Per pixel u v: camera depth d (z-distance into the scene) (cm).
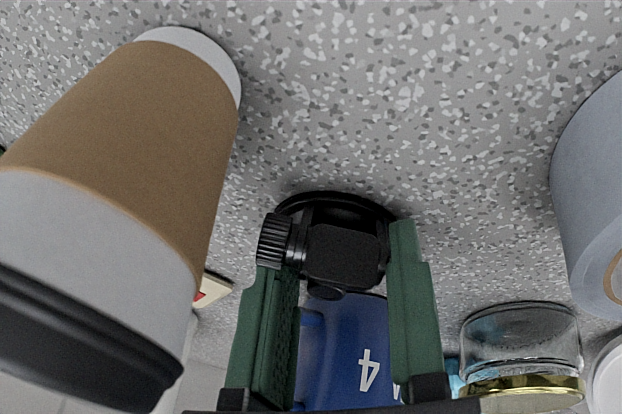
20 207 6.2
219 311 32.7
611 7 8.6
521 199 15.6
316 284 17.4
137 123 8.4
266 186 18.0
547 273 19.7
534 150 13.4
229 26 11.7
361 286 13.6
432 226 18.2
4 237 5.8
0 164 7.0
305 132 14.9
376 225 16.9
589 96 11.1
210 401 50.0
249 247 22.7
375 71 12.2
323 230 14.9
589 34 9.5
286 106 14.1
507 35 10.3
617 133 9.5
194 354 48.7
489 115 12.7
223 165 11.0
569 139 11.9
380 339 22.9
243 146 16.1
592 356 29.3
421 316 13.0
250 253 23.3
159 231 7.7
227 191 18.8
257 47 12.2
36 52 13.4
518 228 17.1
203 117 10.1
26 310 5.4
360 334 22.8
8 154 7.3
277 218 15.4
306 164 16.3
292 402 14.8
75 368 5.7
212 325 36.4
